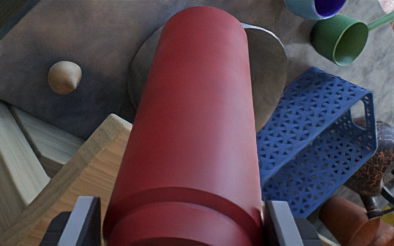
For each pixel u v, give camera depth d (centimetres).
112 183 34.6
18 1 57.2
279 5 73.3
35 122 53.4
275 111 82.9
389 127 96.4
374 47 95.9
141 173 15.4
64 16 52.5
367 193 94.2
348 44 82.7
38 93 54.4
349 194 117.2
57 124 57.6
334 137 92.2
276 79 65.2
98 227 15.3
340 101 76.3
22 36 50.5
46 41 52.4
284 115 85.1
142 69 57.3
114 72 59.6
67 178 33.1
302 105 78.3
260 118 66.0
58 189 32.9
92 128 61.1
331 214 107.8
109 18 56.1
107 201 35.1
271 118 78.0
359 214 104.7
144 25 59.5
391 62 102.8
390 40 98.6
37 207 32.9
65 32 53.4
